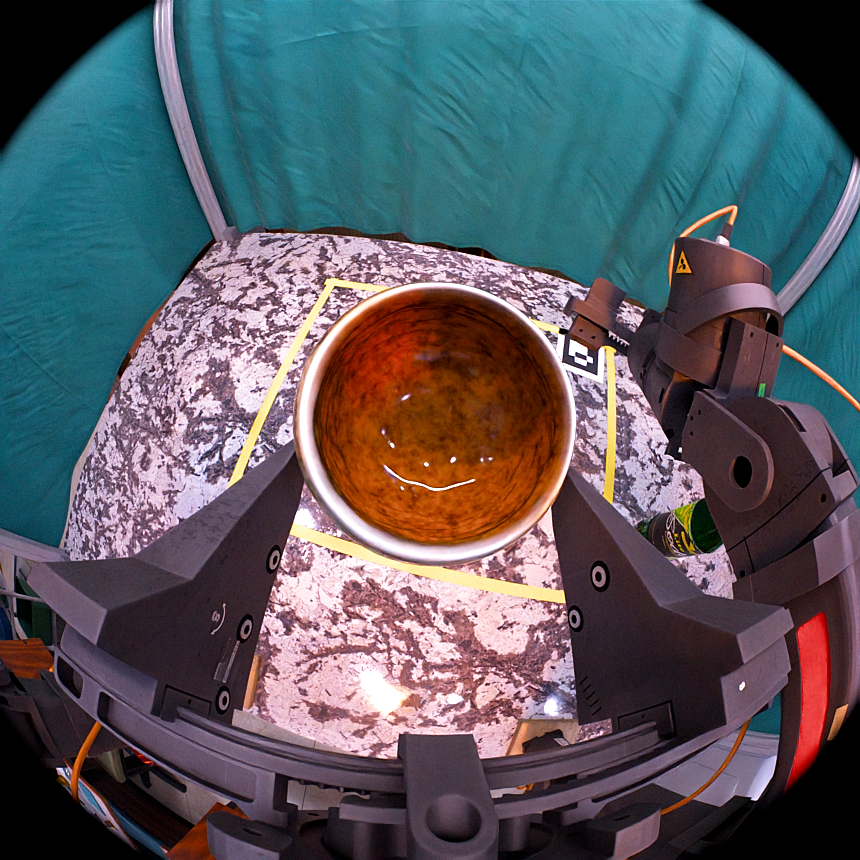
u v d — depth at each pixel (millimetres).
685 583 55
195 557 51
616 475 448
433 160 450
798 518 60
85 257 311
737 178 242
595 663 66
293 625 357
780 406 79
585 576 78
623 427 479
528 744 279
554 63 224
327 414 93
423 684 336
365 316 80
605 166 370
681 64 117
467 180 475
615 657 60
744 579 81
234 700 56
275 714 302
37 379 270
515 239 555
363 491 100
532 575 394
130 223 375
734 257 91
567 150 363
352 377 103
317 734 296
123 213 345
